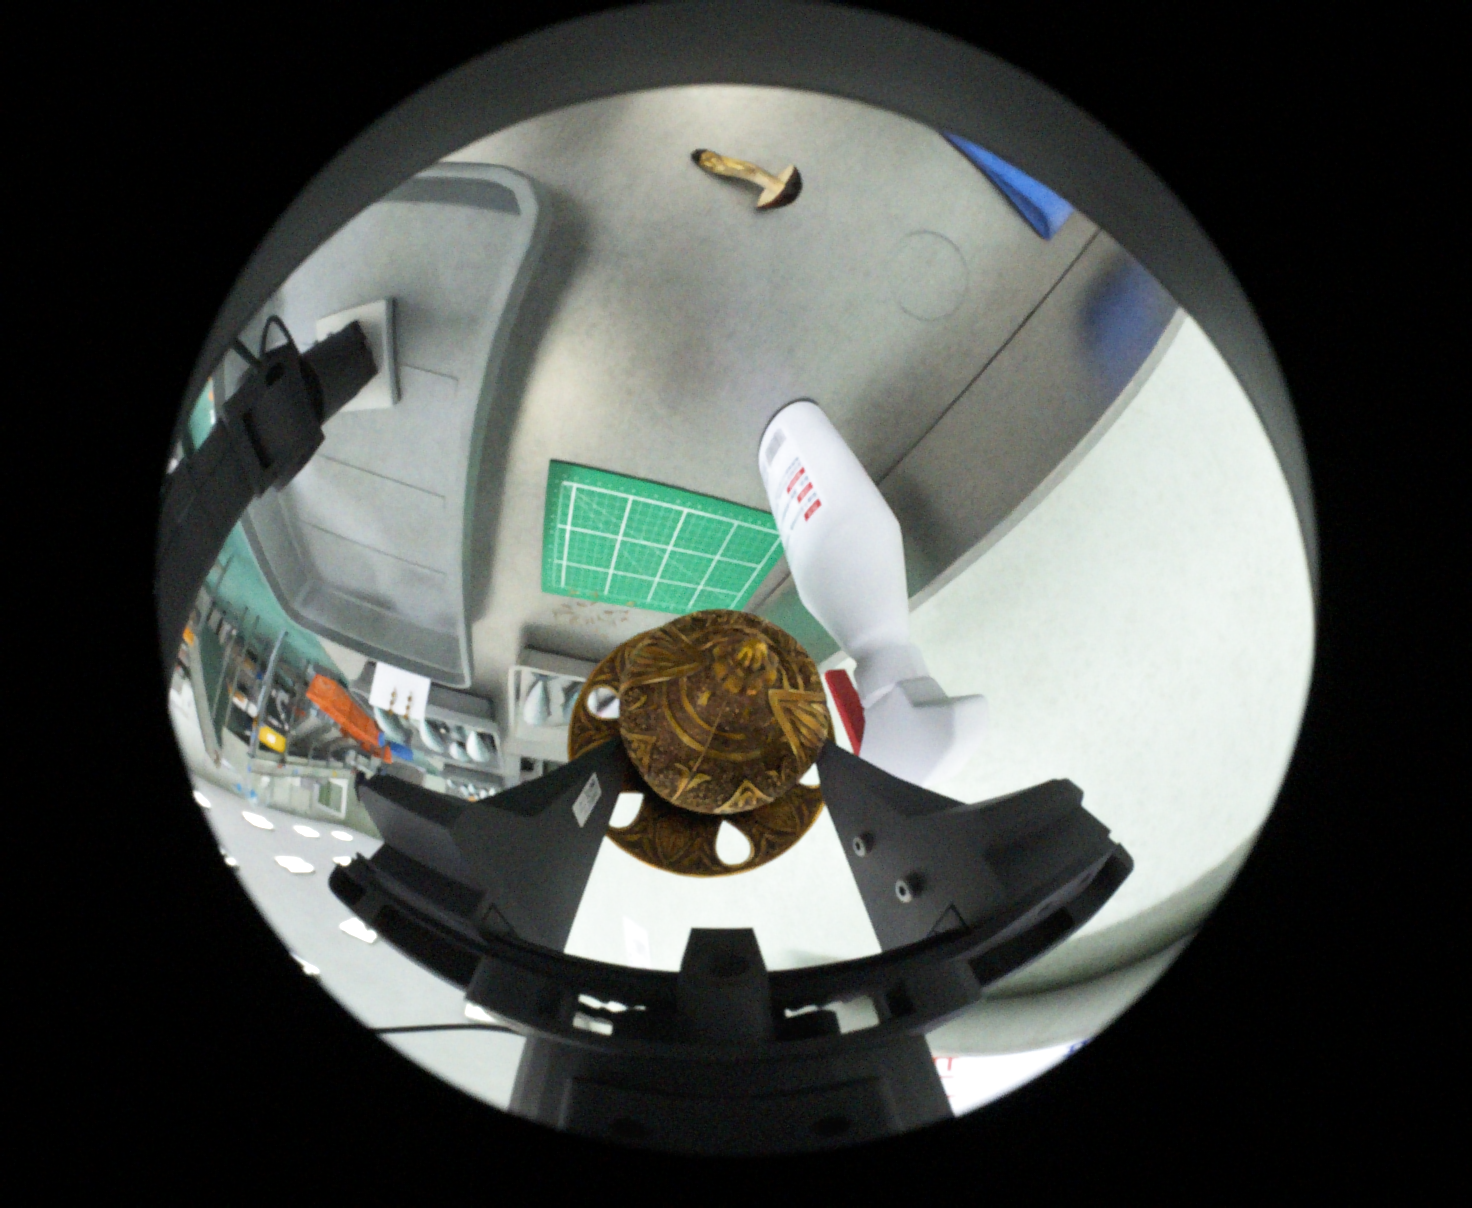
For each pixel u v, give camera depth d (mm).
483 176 53
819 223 145
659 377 222
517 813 55
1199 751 53
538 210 79
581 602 398
